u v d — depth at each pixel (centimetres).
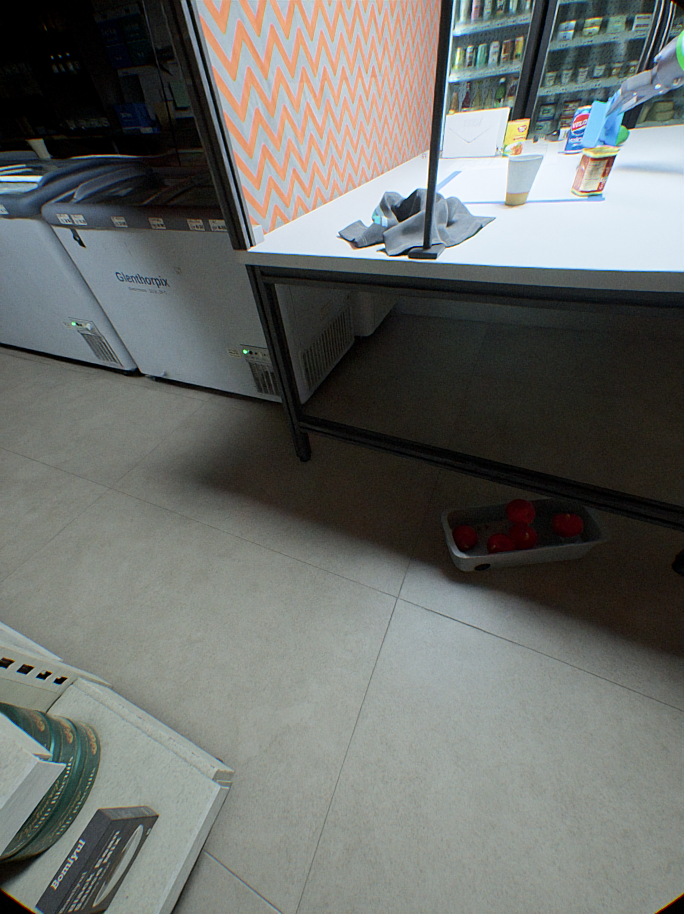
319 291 147.8
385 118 139.0
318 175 109.7
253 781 76.1
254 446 151.0
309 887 65.9
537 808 70.3
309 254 79.5
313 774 76.0
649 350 176.4
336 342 173.9
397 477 132.1
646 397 152.0
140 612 103.9
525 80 248.2
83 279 162.9
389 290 78.2
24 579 115.2
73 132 436.3
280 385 116.0
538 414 150.2
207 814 63.3
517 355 183.7
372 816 71.1
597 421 144.2
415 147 172.9
